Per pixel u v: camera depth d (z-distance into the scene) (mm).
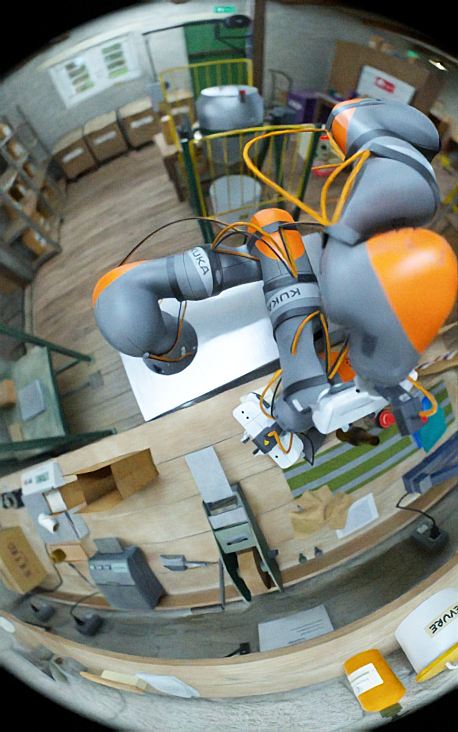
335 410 321
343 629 204
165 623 492
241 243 1852
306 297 467
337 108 219
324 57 1083
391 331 212
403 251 172
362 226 246
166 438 767
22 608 354
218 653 328
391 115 176
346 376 429
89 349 1725
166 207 1938
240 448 762
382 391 307
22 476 690
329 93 1257
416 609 183
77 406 1655
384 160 184
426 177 168
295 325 454
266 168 2027
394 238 183
